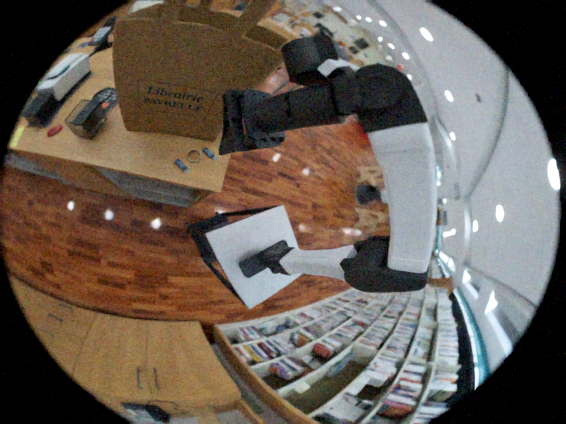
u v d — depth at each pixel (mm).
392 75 59
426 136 73
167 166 314
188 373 349
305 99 126
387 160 111
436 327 773
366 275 178
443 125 2116
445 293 1594
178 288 995
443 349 359
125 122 202
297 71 107
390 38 1268
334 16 2852
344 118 148
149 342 471
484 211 1028
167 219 1018
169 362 379
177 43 69
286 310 1645
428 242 115
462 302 892
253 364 703
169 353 456
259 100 171
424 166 90
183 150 338
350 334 1082
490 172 704
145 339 479
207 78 158
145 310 768
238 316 1274
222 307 1196
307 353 920
